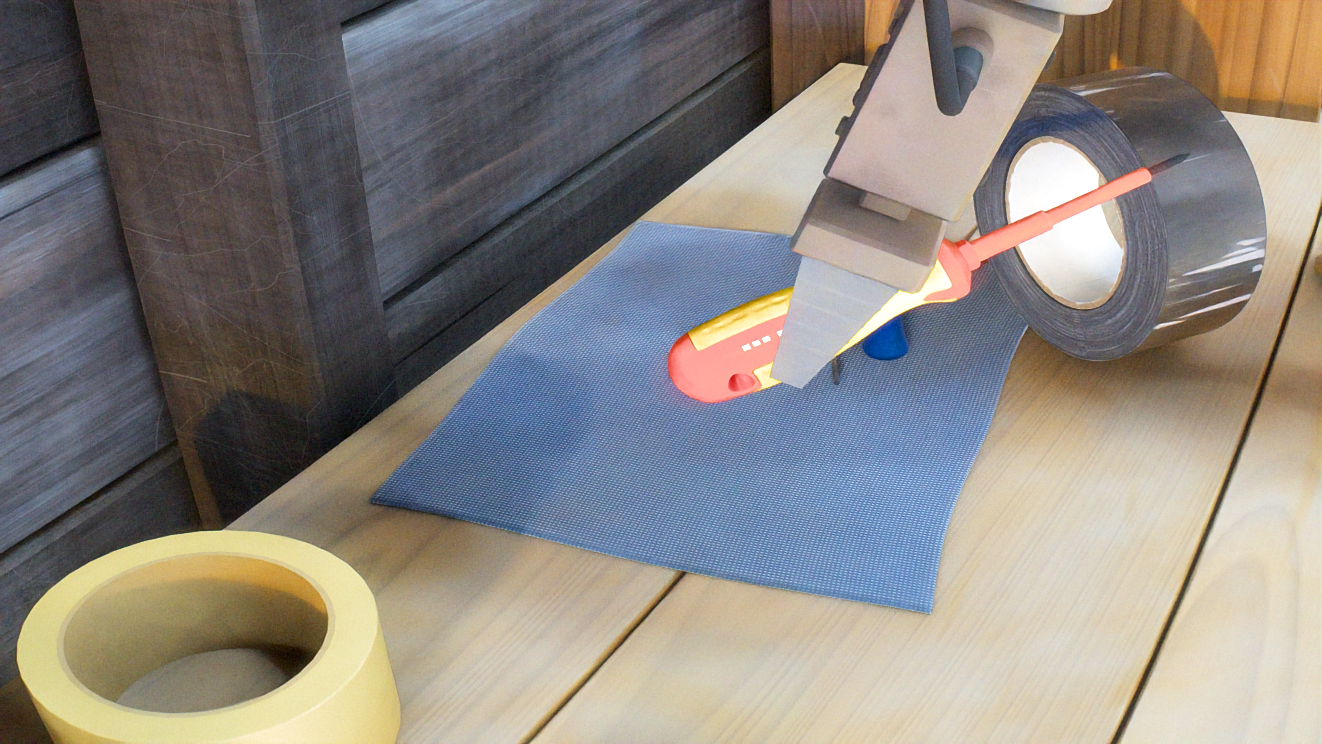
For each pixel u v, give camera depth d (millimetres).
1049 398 592
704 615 475
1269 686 417
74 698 376
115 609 432
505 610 480
